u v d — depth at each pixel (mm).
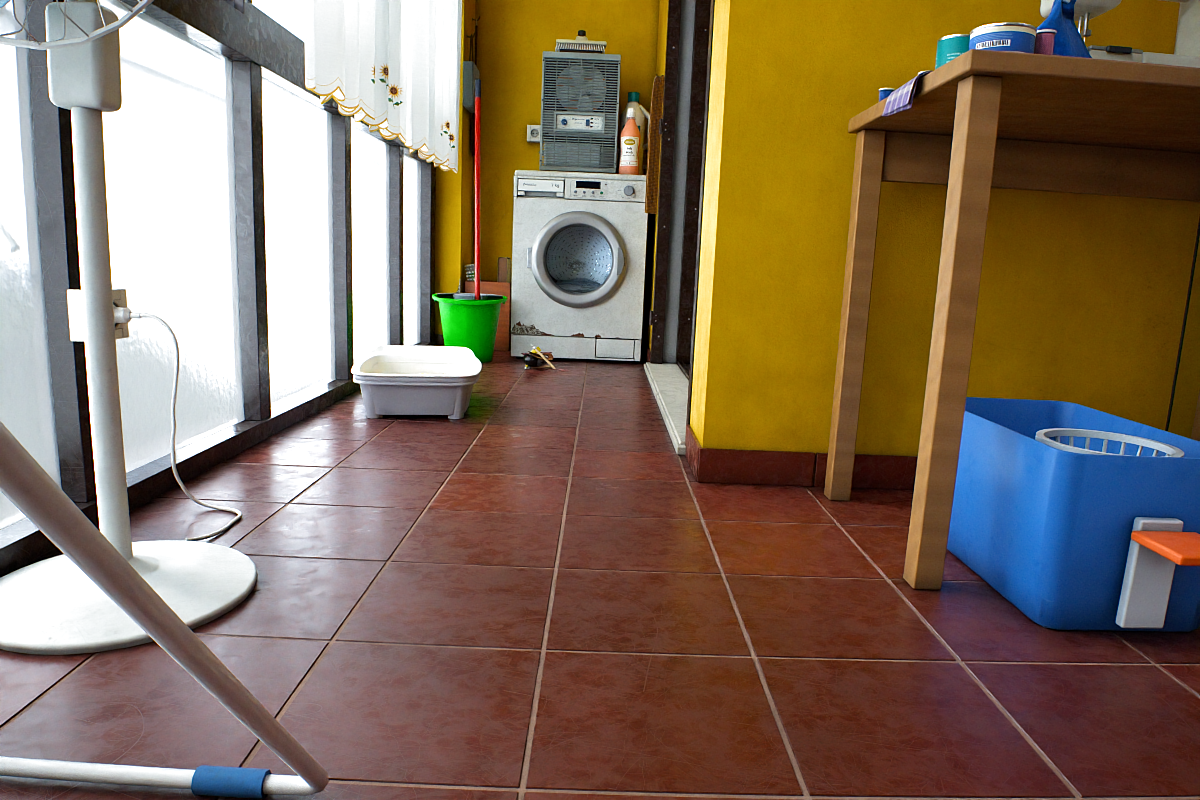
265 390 1911
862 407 1666
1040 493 1027
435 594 1070
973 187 1046
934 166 1481
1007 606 1103
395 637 944
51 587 958
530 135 3944
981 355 1647
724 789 691
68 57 872
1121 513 985
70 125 1151
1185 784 709
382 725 764
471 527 1344
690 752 744
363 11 2137
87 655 859
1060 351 1647
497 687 844
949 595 1136
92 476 1246
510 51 3913
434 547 1244
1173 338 1643
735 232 1596
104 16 876
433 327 3805
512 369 3271
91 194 912
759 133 1560
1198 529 991
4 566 1038
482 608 1034
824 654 947
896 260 1609
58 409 1206
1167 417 1544
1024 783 709
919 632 1013
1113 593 1013
